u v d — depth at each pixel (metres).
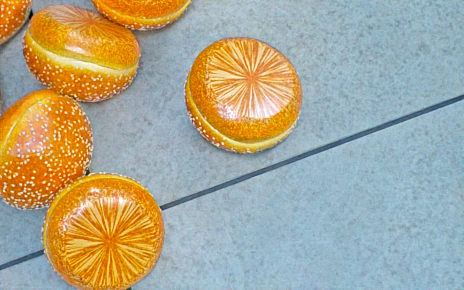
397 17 1.116
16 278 1.054
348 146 1.085
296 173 1.078
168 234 1.064
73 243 0.987
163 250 1.060
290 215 1.068
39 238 1.063
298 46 1.109
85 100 1.049
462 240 1.063
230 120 1.011
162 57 1.106
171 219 1.067
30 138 0.984
